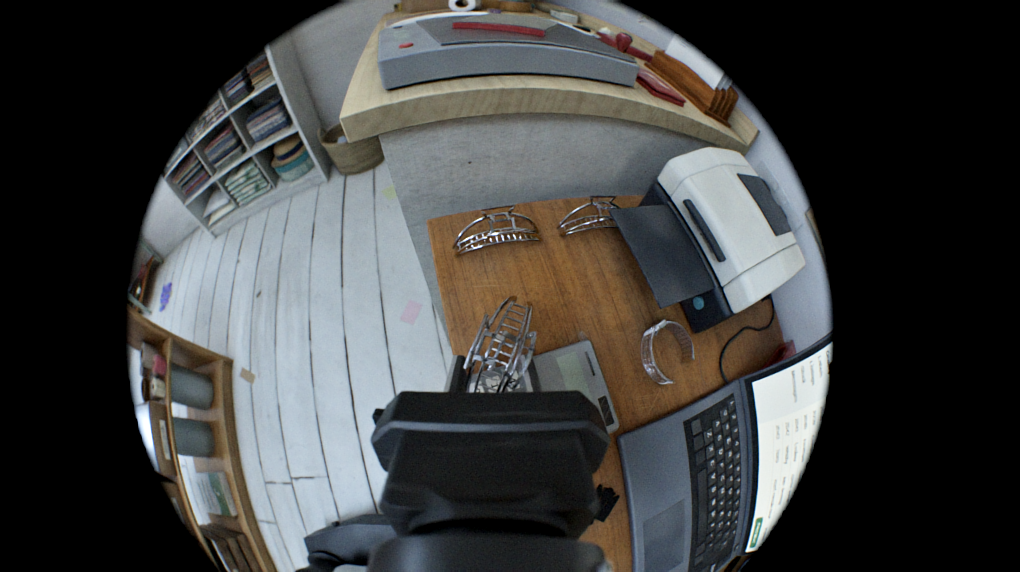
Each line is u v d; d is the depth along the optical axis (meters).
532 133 0.271
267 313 1.082
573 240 0.329
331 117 1.186
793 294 0.263
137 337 0.421
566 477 0.093
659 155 0.314
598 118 0.252
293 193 1.302
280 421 0.940
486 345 0.288
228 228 1.261
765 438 0.199
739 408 0.247
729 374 0.277
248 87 0.545
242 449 0.882
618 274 0.316
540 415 0.121
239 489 0.771
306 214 1.259
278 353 1.027
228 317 1.075
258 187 1.143
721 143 0.254
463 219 0.336
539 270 0.315
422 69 0.181
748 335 0.294
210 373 0.893
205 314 1.080
